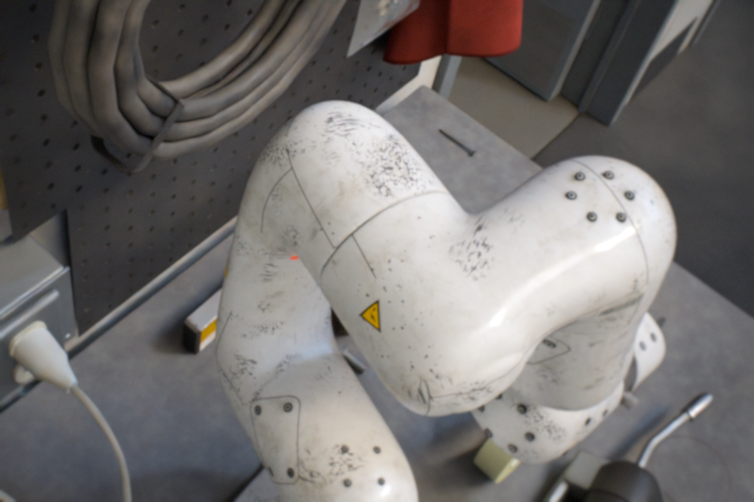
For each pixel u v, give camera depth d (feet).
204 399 3.116
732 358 3.368
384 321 1.521
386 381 1.552
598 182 1.582
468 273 1.504
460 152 3.839
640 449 3.133
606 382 1.886
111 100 1.966
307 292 2.027
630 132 8.053
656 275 1.578
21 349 2.524
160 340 3.230
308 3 2.353
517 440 2.171
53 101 2.310
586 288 1.515
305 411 2.063
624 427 3.176
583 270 1.511
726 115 8.267
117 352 3.191
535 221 1.539
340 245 1.601
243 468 2.988
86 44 1.898
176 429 3.046
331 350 2.181
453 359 1.464
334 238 1.598
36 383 3.297
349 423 2.048
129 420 3.051
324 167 1.641
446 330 1.469
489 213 1.579
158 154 2.202
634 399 2.311
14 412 3.035
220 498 2.925
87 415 3.050
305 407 2.067
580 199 1.559
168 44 2.523
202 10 2.546
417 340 1.484
